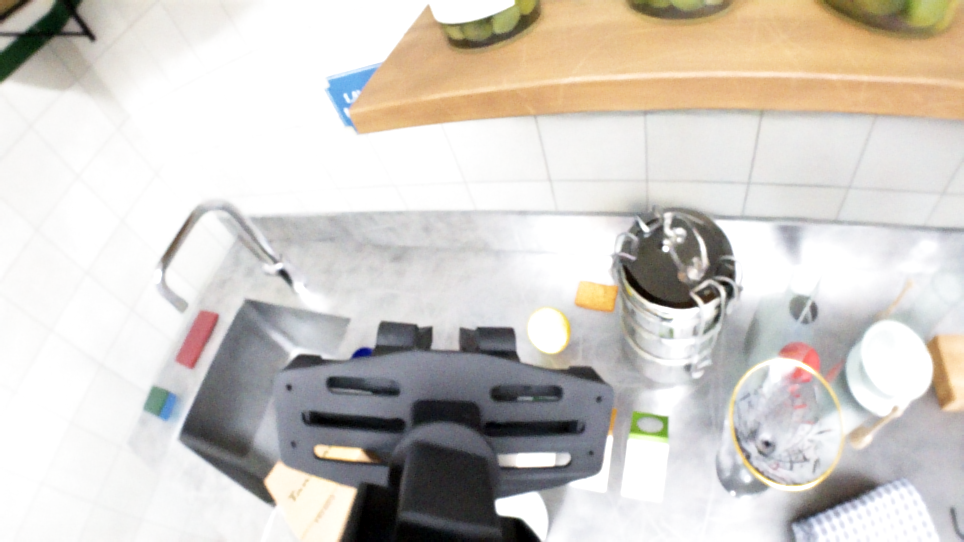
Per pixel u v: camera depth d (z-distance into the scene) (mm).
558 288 696
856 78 154
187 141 846
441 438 130
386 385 177
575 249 714
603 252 697
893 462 370
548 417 170
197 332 946
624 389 563
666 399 534
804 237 520
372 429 166
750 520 410
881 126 369
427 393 164
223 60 618
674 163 528
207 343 921
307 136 714
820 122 402
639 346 504
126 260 852
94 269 775
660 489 464
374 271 862
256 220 1009
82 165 734
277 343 1072
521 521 118
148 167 895
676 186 556
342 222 880
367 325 784
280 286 942
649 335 461
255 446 974
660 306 416
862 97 159
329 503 517
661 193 575
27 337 627
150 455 771
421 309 764
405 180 731
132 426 854
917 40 153
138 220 879
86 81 718
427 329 250
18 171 601
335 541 483
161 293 600
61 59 657
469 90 244
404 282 816
